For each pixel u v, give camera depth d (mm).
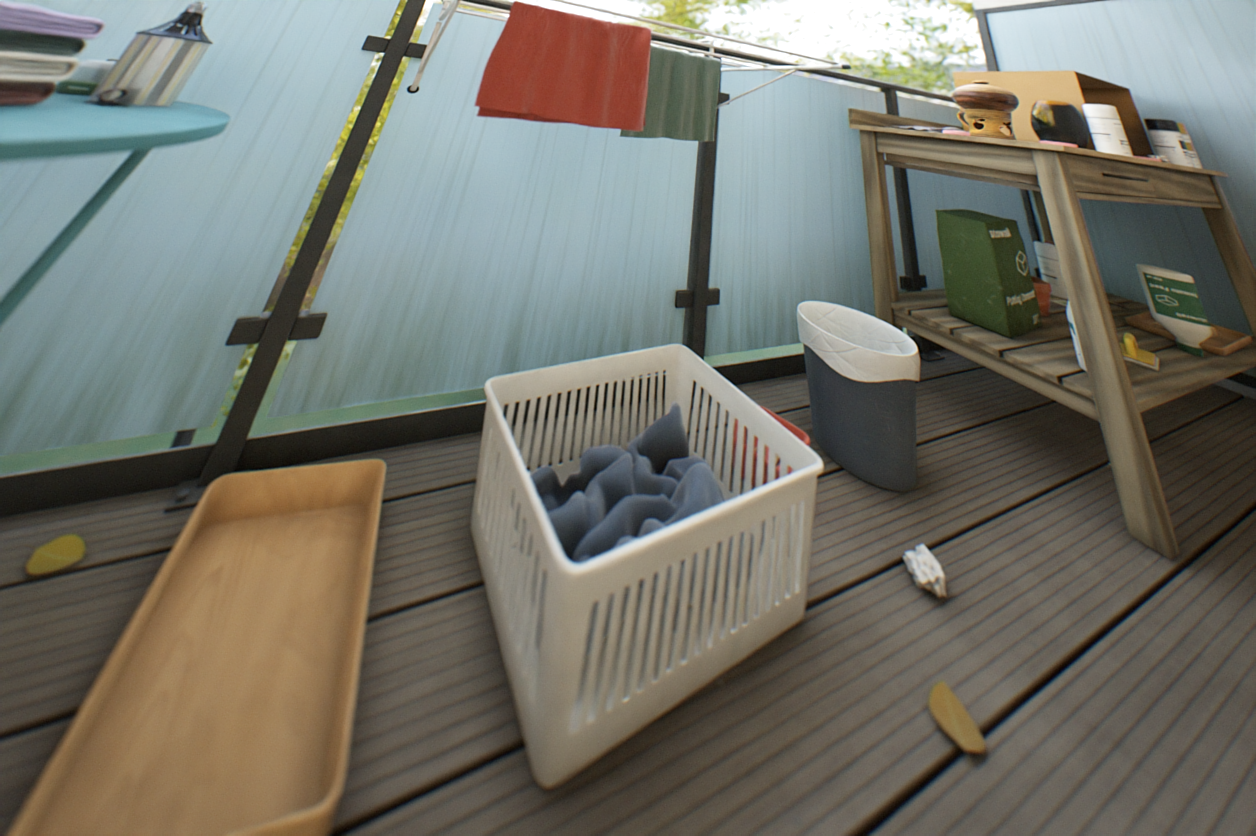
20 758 349
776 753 407
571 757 379
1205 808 407
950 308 1068
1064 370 855
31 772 343
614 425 721
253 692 400
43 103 454
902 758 414
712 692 444
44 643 417
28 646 413
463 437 727
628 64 736
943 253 1119
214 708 387
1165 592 614
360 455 667
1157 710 477
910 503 711
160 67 554
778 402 929
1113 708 474
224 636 436
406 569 520
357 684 417
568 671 390
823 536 632
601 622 411
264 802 342
